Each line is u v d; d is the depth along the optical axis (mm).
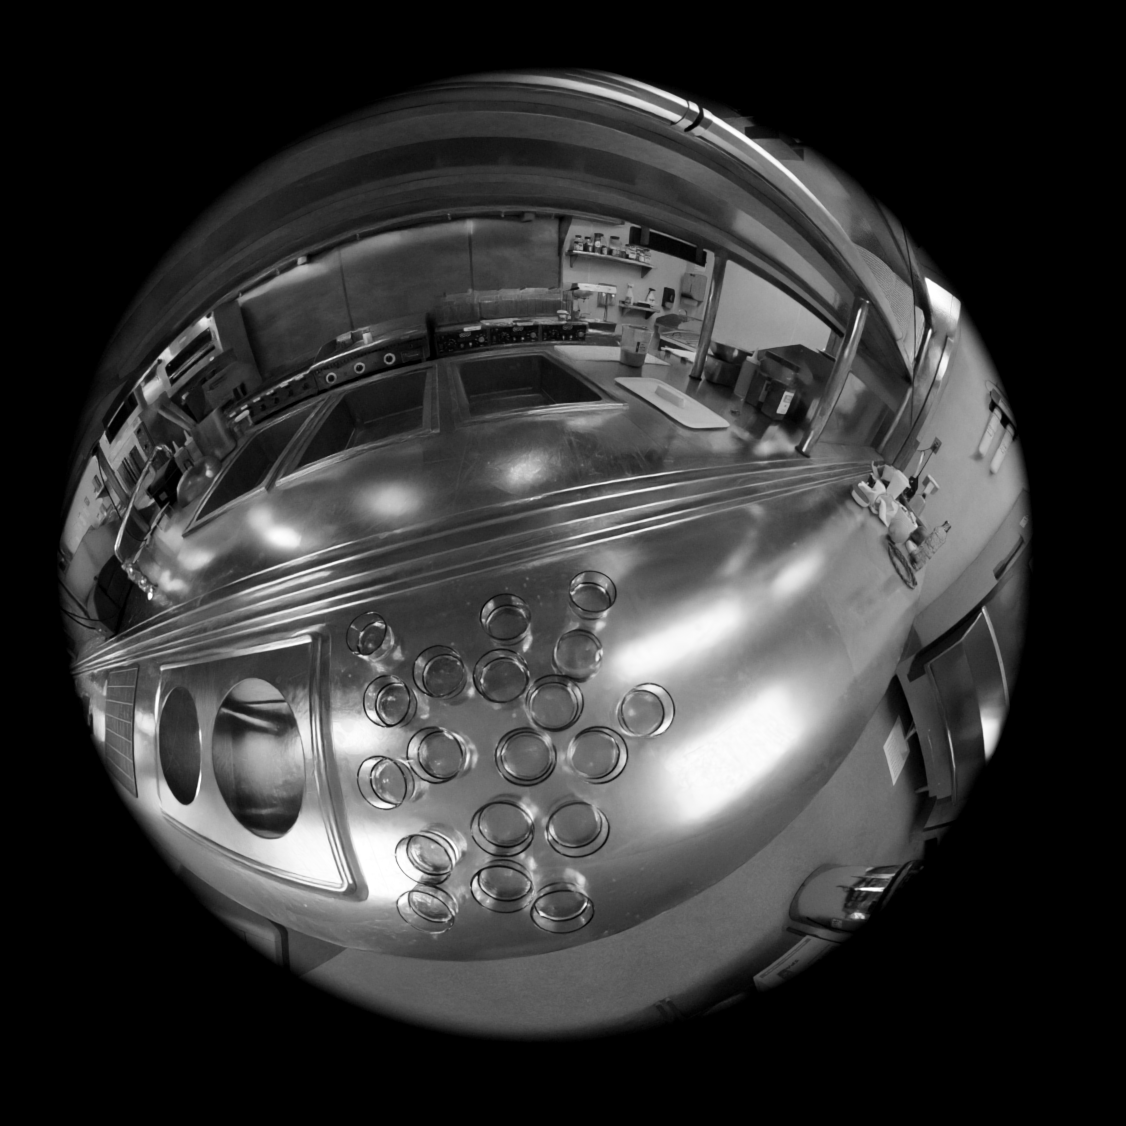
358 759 208
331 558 306
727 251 450
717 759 214
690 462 446
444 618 318
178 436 1017
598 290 1768
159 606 213
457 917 110
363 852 142
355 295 1521
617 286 2182
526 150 118
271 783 276
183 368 678
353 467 434
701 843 158
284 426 700
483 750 230
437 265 1604
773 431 606
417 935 84
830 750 186
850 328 246
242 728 327
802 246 165
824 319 639
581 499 373
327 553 311
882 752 582
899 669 717
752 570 365
